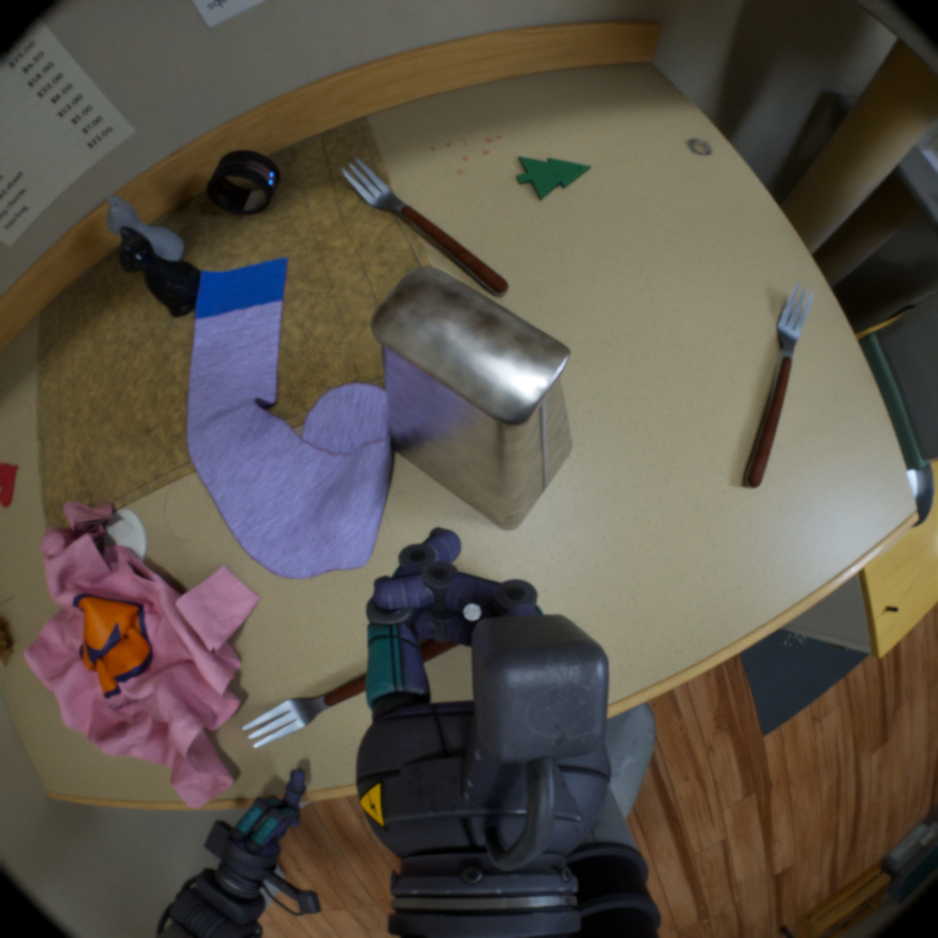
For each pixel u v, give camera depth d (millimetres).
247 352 368
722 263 368
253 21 244
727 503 337
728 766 965
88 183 309
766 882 863
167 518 356
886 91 237
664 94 406
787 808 917
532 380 152
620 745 763
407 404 217
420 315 157
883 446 335
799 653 997
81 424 372
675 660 321
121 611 296
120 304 391
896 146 291
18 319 386
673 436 347
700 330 359
